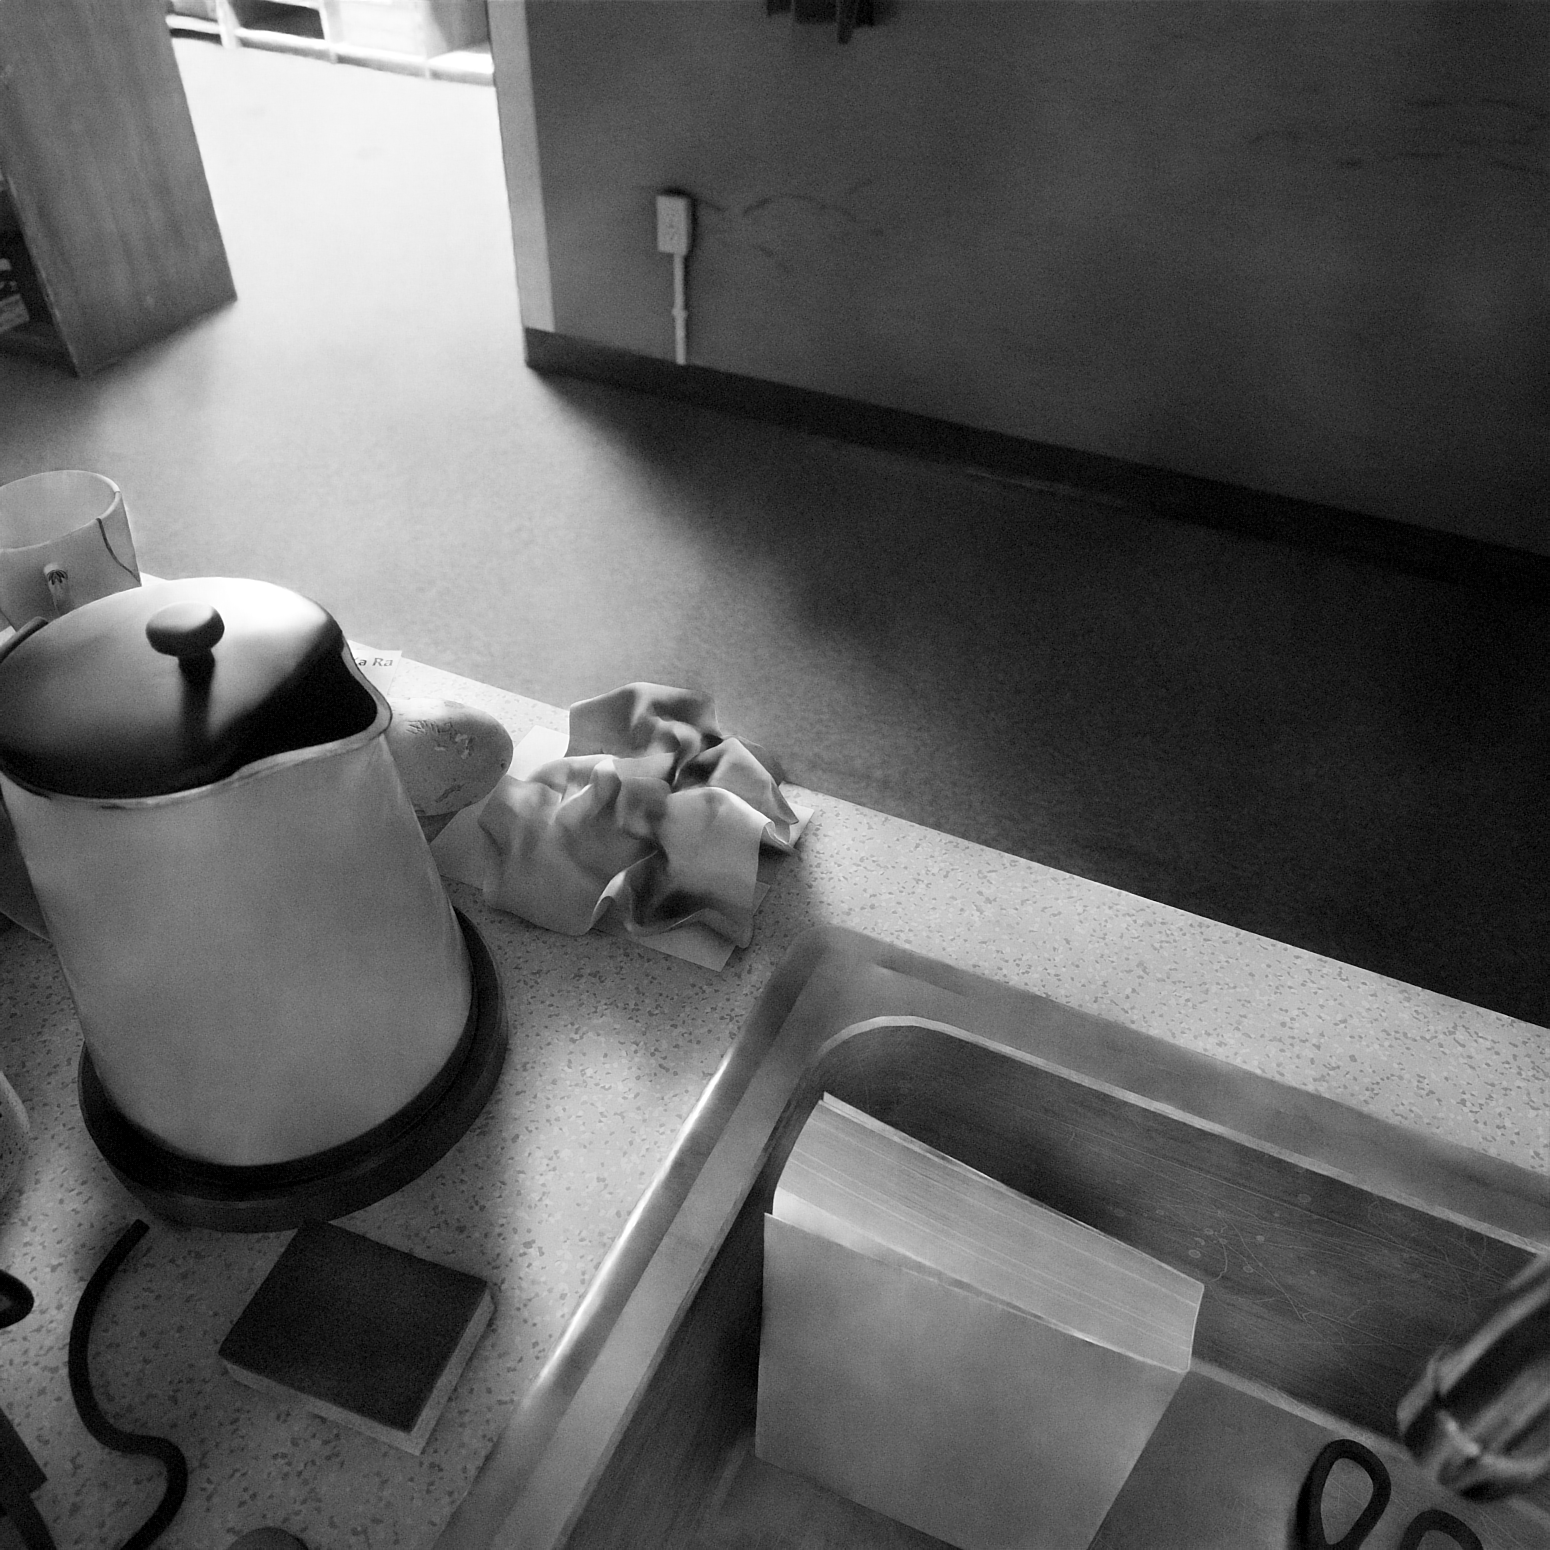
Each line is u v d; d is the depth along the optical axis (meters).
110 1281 0.501
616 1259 0.509
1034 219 2.469
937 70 2.380
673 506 2.704
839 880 0.671
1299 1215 0.570
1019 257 2.525
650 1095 0.570
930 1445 0.534
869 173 2.548
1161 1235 0.616
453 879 0.665
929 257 2.600
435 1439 0.461
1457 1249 0.542
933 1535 0.594
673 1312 0.495
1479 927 1.868
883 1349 0.496
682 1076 0.578
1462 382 2.328
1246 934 0.649
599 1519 0.464
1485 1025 0.610
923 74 2.394
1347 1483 0.616
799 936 0.637
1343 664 2.342
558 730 0.756
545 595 2.446
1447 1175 0.547
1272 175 2.253
